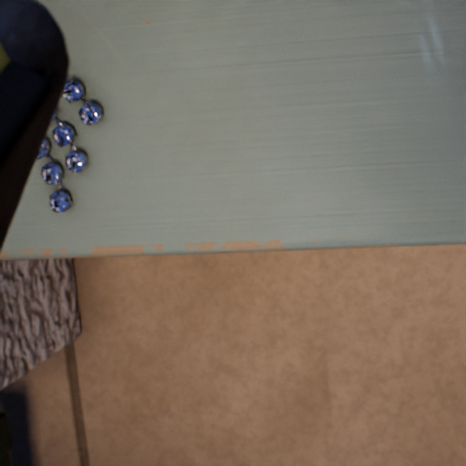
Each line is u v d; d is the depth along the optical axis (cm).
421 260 88.5
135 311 94.0
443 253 88.1
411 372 90.1
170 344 93.9
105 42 34.8
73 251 36.2
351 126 33.7
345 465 92.5
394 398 90.7
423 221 33.7
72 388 96.7
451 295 88.5
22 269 85.3
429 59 32.9
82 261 94.3
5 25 5.9
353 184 34.0
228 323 92.5
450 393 89.7
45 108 6.0
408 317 89.4
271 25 33.7
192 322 93.2
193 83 34.4
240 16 33.8
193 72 34.4
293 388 92.3
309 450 92.9
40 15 6.1
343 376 91.3
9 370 82.3
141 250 35.7
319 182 34.2
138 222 35.5
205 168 34.8
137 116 35.0
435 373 89.7
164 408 94.9
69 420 96.9
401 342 89.9
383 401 91.0
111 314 94.5
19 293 84.6
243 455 94.2
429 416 90.4
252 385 93.0
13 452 98.7
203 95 34.4
